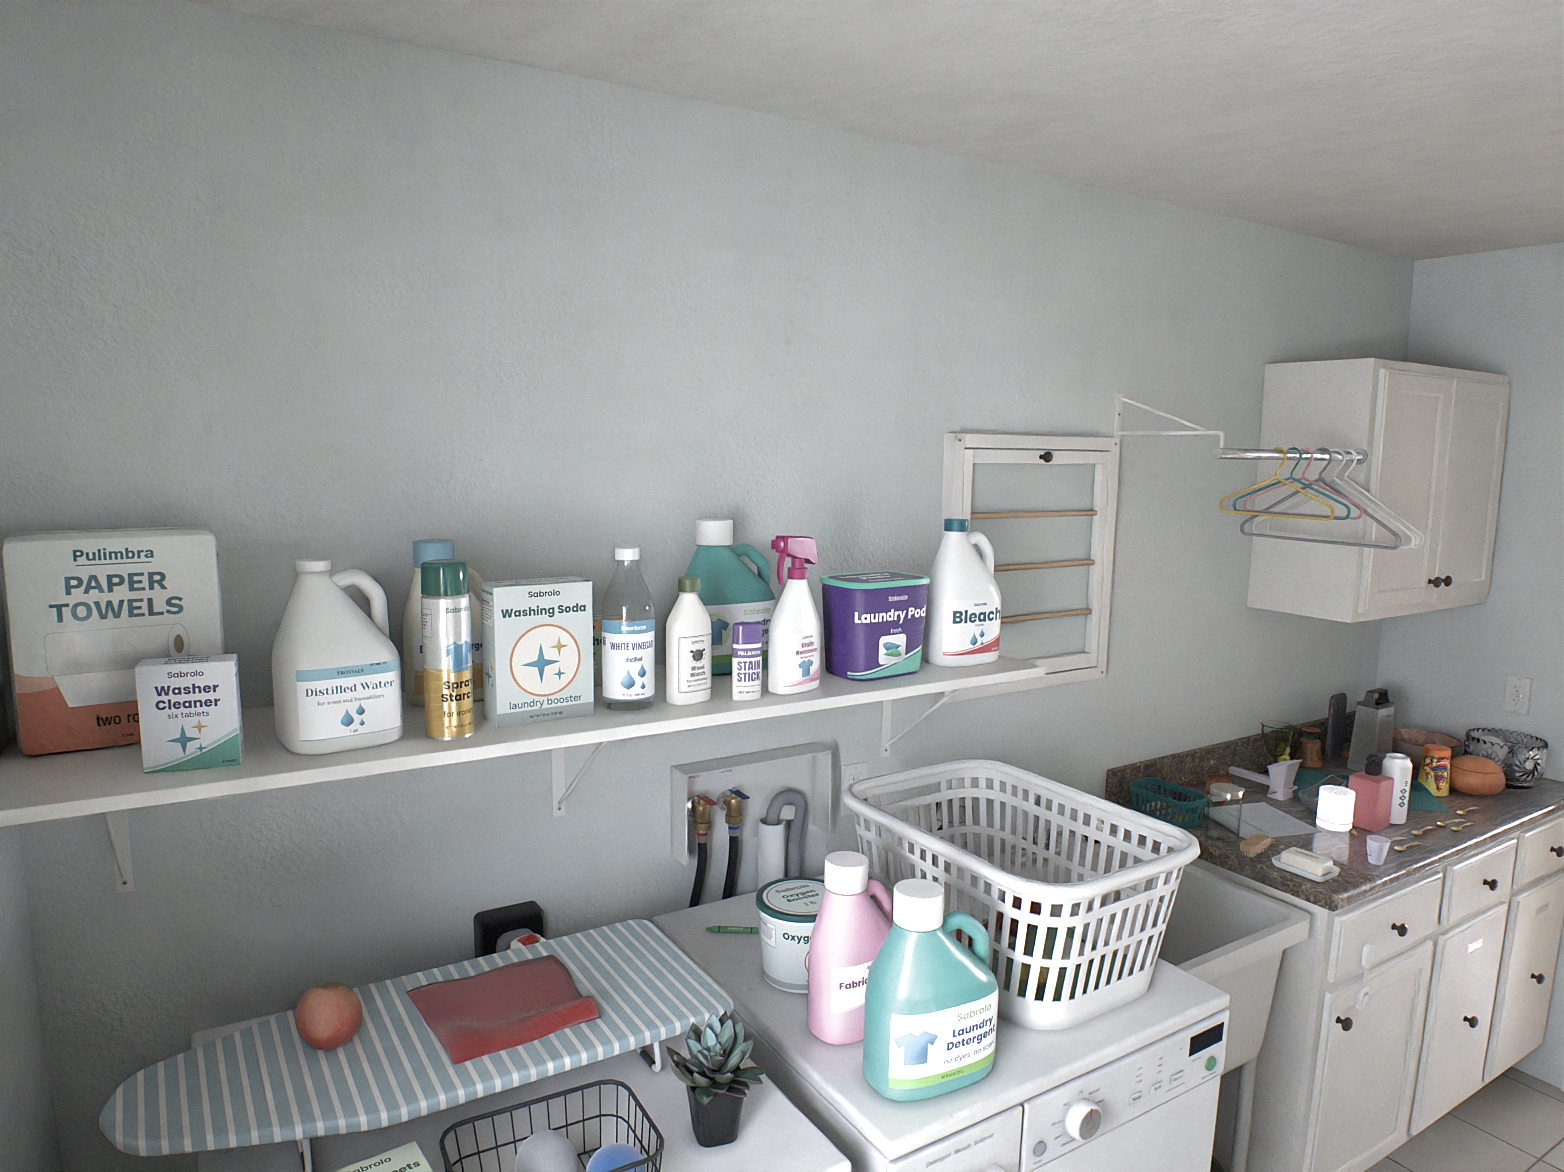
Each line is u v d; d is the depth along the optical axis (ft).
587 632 4.944
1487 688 9.759
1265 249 8.773
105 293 4.475
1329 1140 7.326
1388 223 8.499
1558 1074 9.343
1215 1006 5.103
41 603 4.081
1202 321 8.442
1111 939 4.850
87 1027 4.801
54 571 4.094
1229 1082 7.676
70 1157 4.823
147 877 4.866
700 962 5.455
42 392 4.399
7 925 4.069
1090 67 5.214
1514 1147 8.522
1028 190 7.252
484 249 5.330
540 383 5.583
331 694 4.263
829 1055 4.619
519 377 5.518
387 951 5.538
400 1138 3.989
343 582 4.444
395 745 4.450
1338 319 9.492
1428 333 10.024
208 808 4.975
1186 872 7.703
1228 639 9.197
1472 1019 8.176
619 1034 4.243
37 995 4.624
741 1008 5.044
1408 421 8.438
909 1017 4.212
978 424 7.284
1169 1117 5.047
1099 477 7.889
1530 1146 8.530
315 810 5.247
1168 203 8.044
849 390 6.662
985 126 6.242
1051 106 5.839
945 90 5.617
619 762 6.136
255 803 5.088
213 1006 5.097
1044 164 7.055
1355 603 8.426
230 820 5.035
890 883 5.565
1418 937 7.577
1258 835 7.615
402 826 5.497
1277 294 8.942
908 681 5.830
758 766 6.654
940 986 4.236
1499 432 9.297
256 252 4.773
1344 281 9.470
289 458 4.970
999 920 5.663
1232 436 8.849
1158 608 8.611
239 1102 3.720
